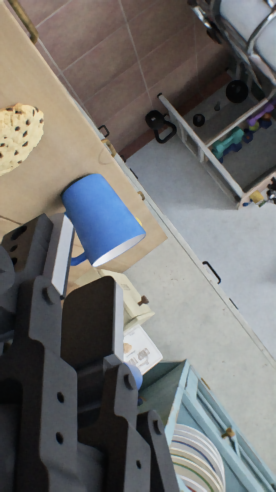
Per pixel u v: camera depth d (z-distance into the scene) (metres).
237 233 3.006
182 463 0.826
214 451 1.027
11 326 0.115
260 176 3.008
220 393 1.570
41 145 0.506
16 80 0.381
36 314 0.109
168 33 2.247
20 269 0.124
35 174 0.558
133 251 1.432
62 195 0.660
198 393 1.313
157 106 2.949
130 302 1.292
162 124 2.942
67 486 0.079
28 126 0.429
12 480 0.079
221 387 1.572
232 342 1.584
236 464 1.057
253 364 1.563
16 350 0.101
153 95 2.770
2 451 0.080
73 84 2.121
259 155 3.040
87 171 0.655
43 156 0.532
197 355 1.598
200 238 3.041
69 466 0.086
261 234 2.980
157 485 0.130
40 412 0.086
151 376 1.569
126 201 0.913
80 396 0.137
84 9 1.706
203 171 3.088
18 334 0.105
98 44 1.969
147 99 2.767
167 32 2.233
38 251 0.134
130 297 1.355
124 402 0.130
